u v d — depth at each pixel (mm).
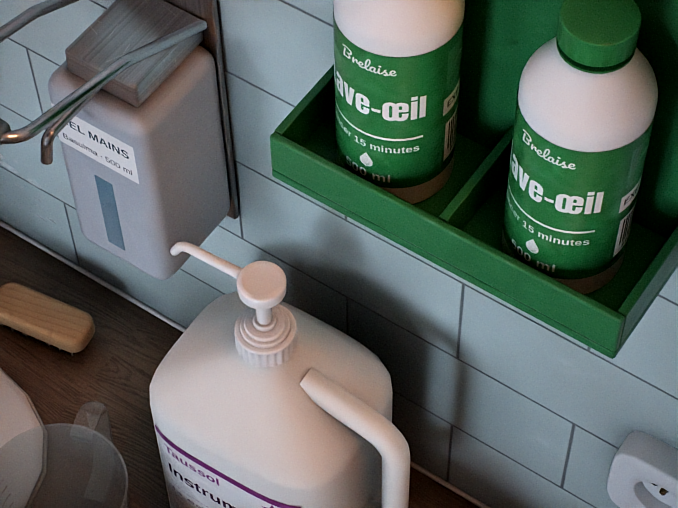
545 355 1205
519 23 957
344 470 1228
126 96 1124
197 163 1210
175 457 1284
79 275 1574
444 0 912
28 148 1462
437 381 1327
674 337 1097
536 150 897
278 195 1267
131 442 1473
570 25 845
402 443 1214
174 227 1227
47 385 1507
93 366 1518
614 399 1193
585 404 1221
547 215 932
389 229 1017
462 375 1297
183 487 1319
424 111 960
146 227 1211
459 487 1437
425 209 1030
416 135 975
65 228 1536
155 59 1124
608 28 844
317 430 1214
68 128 1170
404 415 1403
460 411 1340
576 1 855
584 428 1246
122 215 1219
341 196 1023
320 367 1225
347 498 1269
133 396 1499
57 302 1517
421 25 908
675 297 1065
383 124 966
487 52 992
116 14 1147
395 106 952
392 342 1325
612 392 1188
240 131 1233
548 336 1185
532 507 1384
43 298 1519
